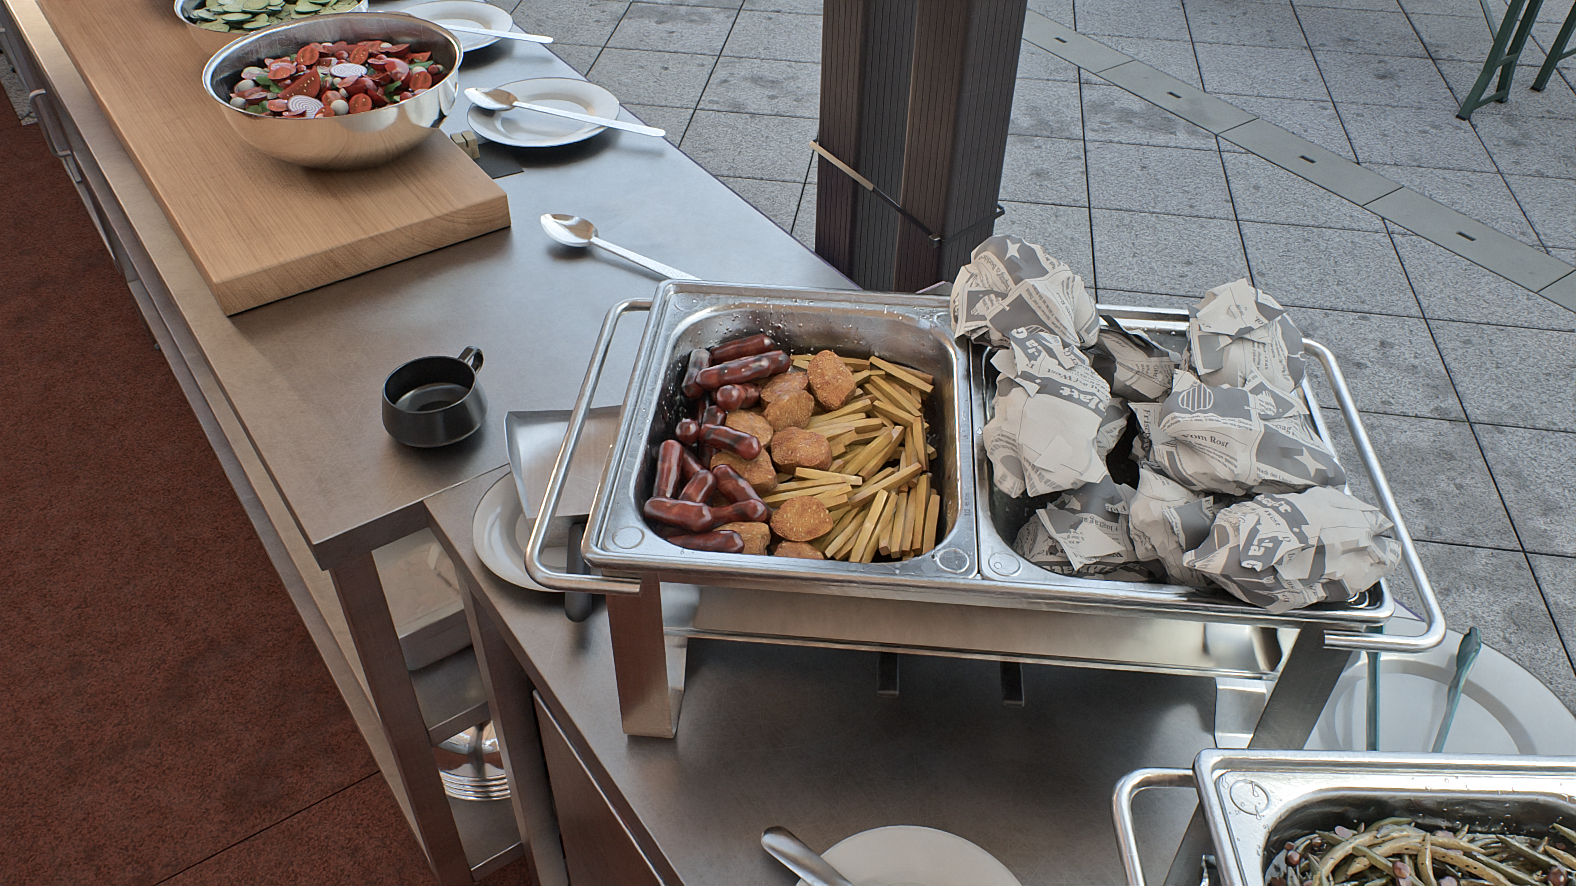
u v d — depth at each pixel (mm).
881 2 1480
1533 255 3207
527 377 1356
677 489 936
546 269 1519
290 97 1531
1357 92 3929
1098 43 4193
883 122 1595
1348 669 1046
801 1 4441
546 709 1303
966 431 951
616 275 1511
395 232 1500
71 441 2576
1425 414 2706
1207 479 872
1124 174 3507
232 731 2035
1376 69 4062
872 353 1093
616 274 1513
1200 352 946
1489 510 2478
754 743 998
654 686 938
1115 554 884
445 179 1585
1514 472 2565
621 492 894
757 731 1007
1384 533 2427
